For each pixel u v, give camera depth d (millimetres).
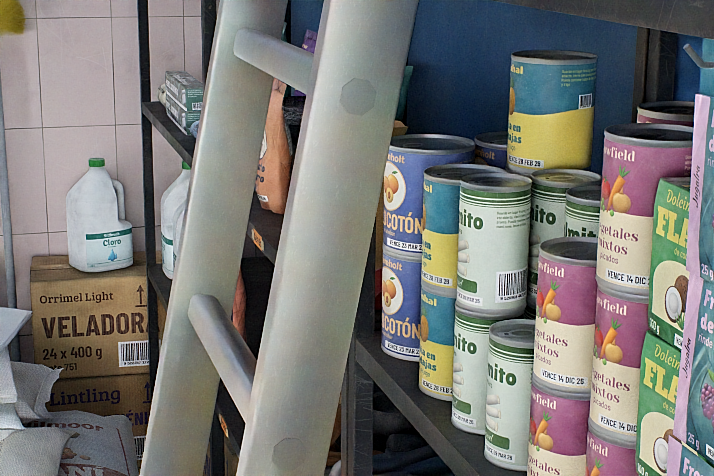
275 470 966
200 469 1361
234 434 2255
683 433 720
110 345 3384
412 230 1340
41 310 3318
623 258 873
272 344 939
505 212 1127
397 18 906
